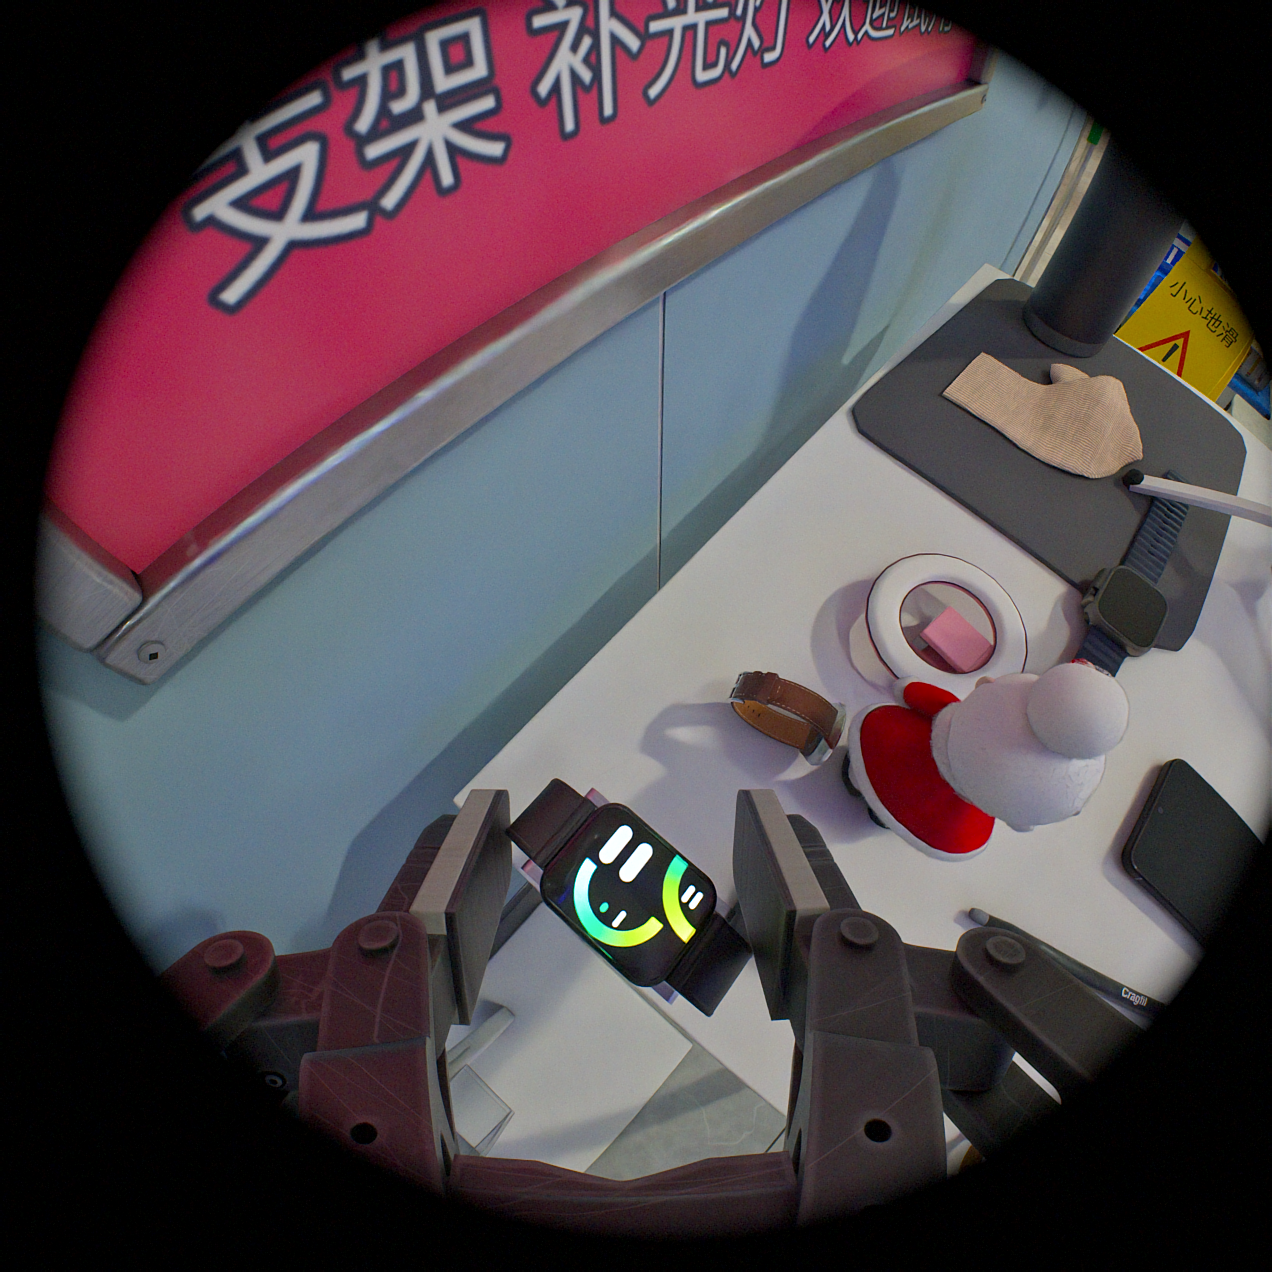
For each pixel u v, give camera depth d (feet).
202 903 0.711
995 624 0.901
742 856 0.350
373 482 0.493
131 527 0.366
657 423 0.954
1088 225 1.086
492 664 1.017
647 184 0.570
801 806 0.829
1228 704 0.913
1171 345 3.522
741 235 0.702
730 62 0.533
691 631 0.955
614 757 0.855
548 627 1.109
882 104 0.815
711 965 0.291
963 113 0.989
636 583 1.350
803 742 0.853
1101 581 0.964
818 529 1.060
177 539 0.404
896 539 1.055
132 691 0.455
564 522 0.912
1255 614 1.005
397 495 0.597
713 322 0.893
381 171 0.360
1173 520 1.073
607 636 1.419
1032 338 1.345
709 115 0.567
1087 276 1.149
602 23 0.399
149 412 0.333
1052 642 0.964
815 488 1.105
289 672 0.618
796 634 0.958
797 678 0.922
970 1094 0.207
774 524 1.062
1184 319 3.373
